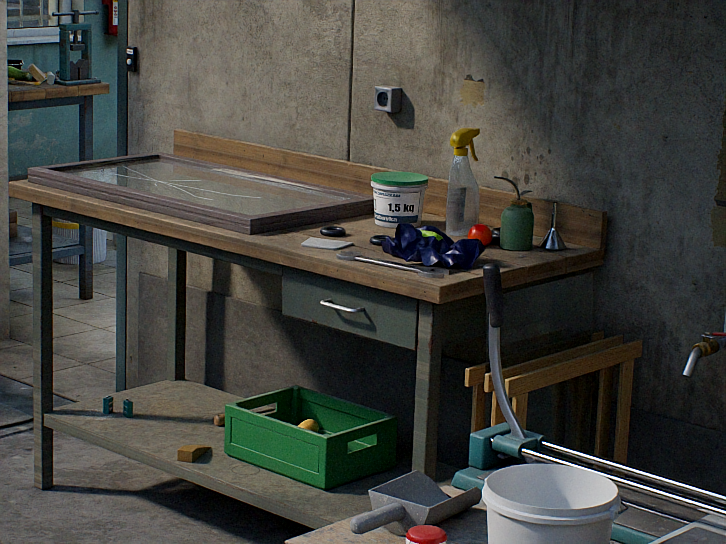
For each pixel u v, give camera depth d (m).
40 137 9.107
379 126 4.602
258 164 4.871
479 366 3.824
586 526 2.484
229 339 5.102
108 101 9.395
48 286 4.742
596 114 4.134
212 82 5.008
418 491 2.909
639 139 4.063
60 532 4.565
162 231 4.294
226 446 4.506
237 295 5.066
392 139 4.578
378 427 4.393
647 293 4.110
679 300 4.053
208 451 4.553
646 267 4.102
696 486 2.826
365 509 4.189
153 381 5.363
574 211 4.168
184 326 5.140
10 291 7.013
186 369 5.250
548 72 4.210
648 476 2.881
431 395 3.842
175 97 5.123
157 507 4.765
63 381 5.855
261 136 4.905
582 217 4.155
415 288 3.762
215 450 4.563
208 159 5.006
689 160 3.981
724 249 3.953
